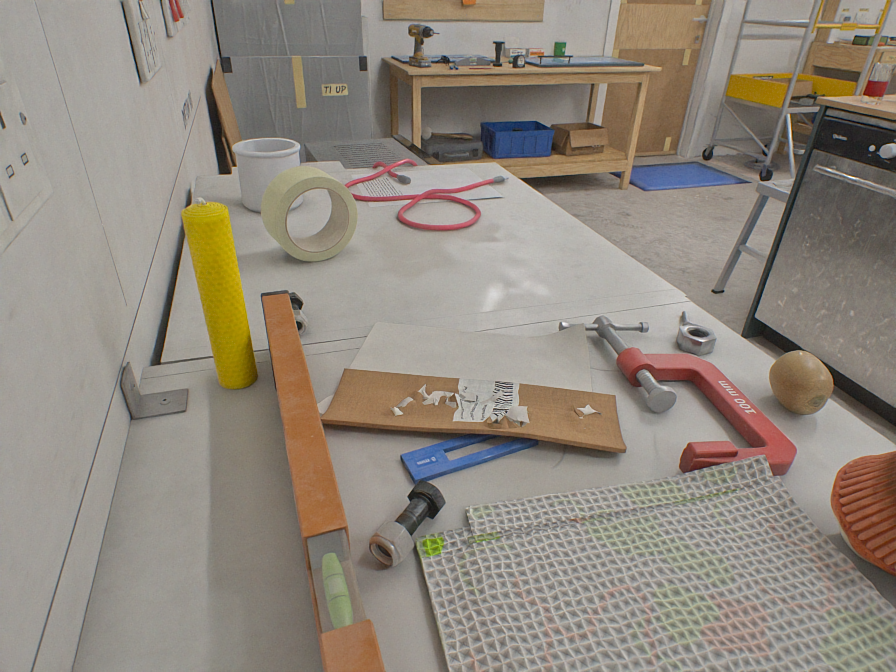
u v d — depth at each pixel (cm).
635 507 37.3
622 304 62.5
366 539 35.3
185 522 36.1
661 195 383.7
